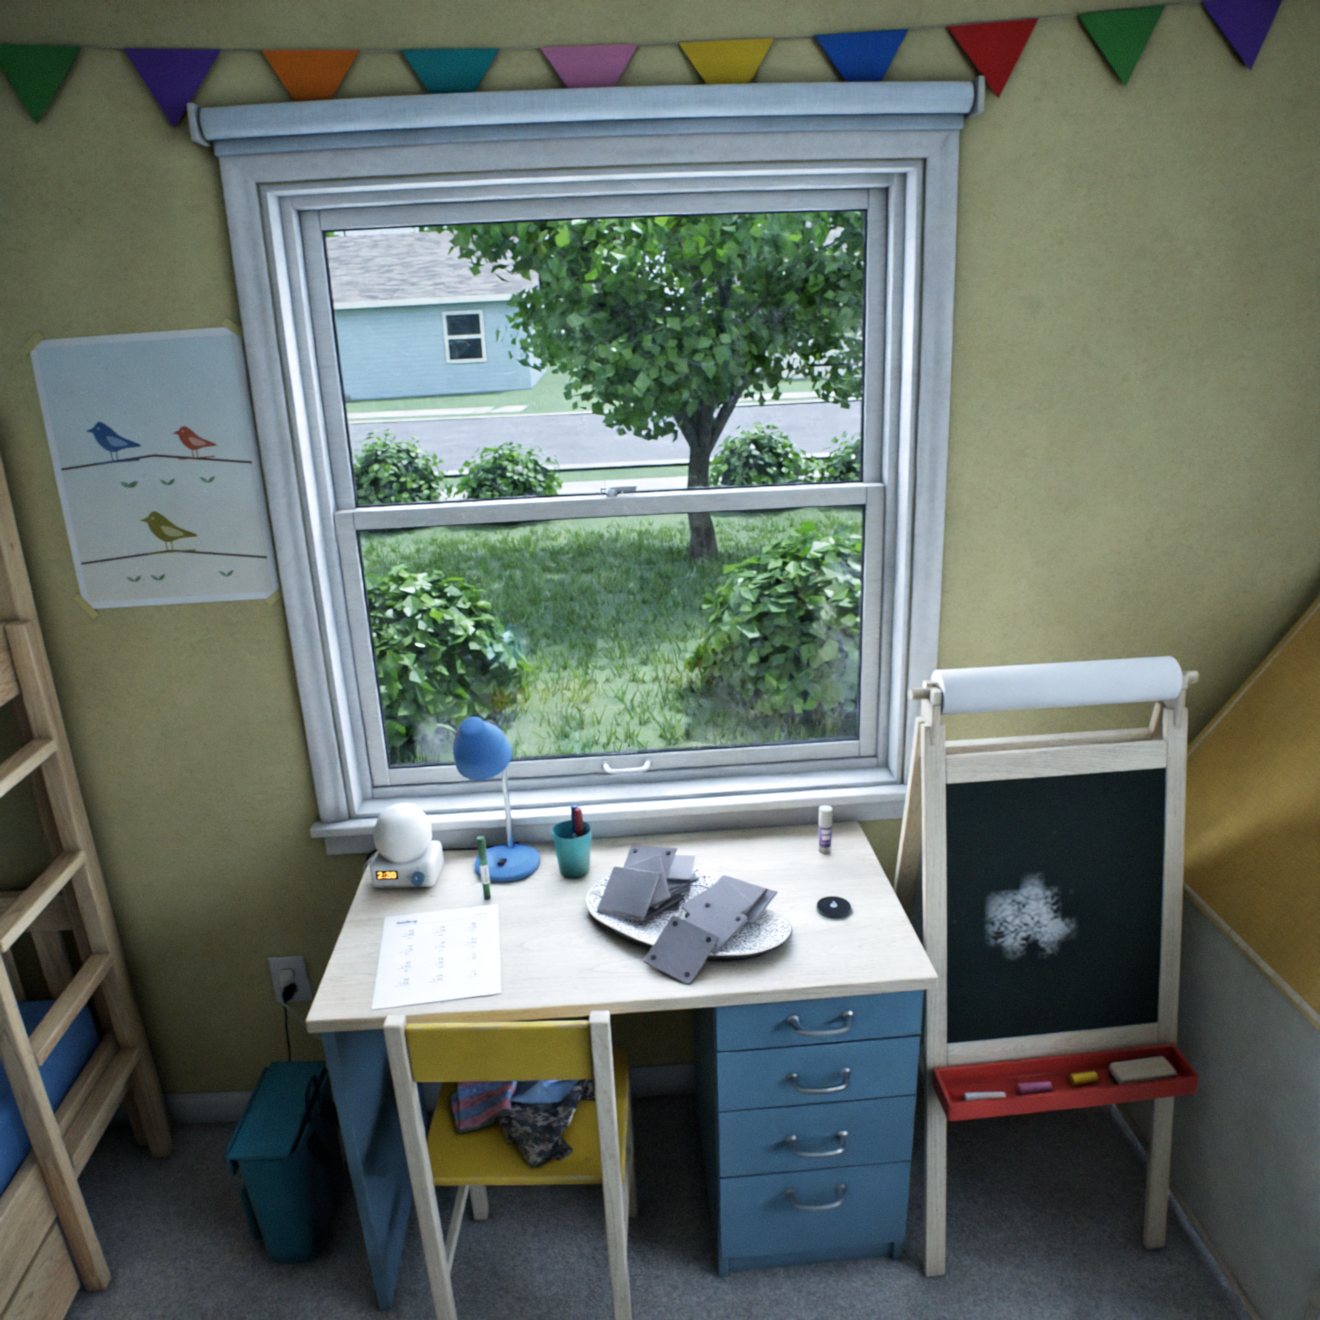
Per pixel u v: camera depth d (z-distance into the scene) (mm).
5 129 1682
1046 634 2120
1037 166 1817
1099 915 1849
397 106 1661
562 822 2058
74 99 1675
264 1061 2344
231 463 1896
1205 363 1954
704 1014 1943
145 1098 2215
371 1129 1864
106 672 2013
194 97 1690
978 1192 2111
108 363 1821
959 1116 1774
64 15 1631
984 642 2116
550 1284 1945
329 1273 1977
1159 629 2133
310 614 1992
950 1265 1946
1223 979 1853
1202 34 1757
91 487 1891
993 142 1799
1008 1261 1946
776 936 1772
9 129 1682
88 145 1701
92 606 1966
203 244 1769
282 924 2227
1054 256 1871
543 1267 1983
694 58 1715
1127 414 1978
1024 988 1858
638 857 1932
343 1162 2257
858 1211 1888
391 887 2004
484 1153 1733
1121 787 1820
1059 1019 1871
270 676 2039
